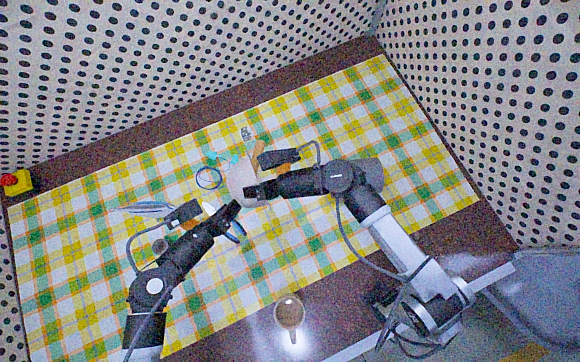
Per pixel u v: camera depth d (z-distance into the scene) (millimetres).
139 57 735
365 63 1026
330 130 951
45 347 773
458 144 892
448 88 834
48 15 561
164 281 433
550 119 606
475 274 817
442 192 886
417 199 881
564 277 1153
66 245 853
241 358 762
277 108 978
